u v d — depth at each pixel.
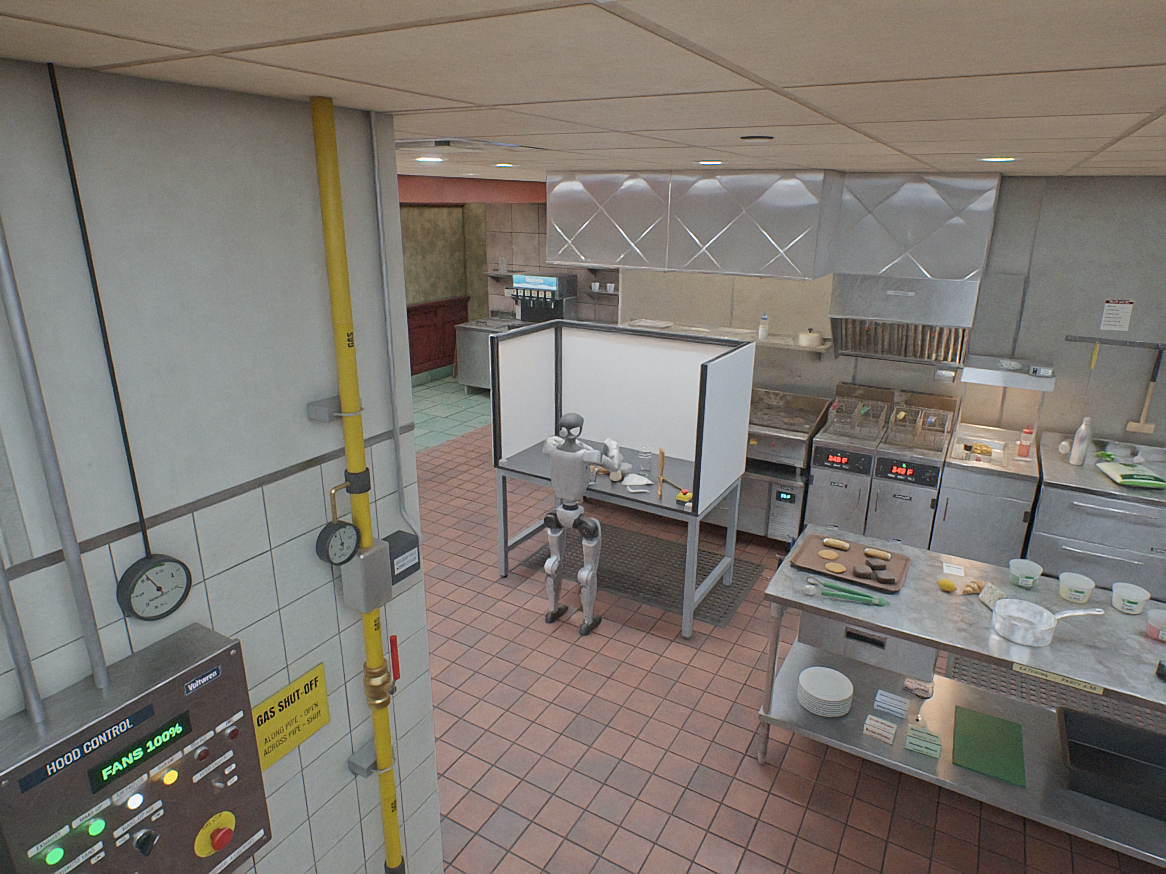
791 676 3.325
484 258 9.673
